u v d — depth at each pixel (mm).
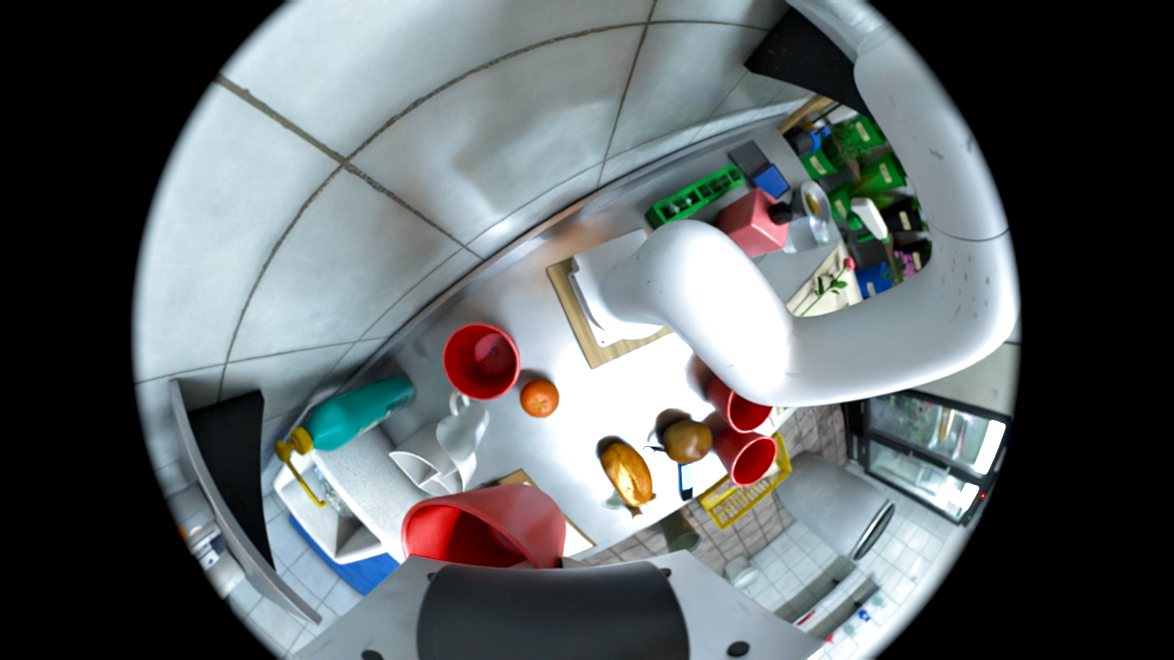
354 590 515
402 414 430
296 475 152
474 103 107
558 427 447
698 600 51
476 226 258
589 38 91
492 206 240
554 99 139
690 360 452
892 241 788
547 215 357
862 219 236
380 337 335
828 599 582
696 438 392
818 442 1469
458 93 93
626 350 428
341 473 275
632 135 250
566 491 457
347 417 244
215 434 65
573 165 255
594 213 425
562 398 443
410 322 362
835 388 114
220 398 85
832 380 116
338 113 56
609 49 105
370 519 266
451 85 85
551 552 122
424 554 125
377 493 316
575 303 419
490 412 438
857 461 1367
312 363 221
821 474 1118
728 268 140
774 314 144
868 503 663
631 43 103
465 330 343
